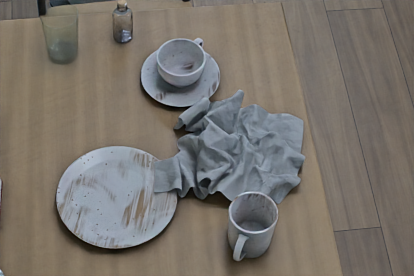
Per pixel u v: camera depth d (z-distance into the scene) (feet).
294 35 10.064
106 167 6.131
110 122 6.360
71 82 6.529
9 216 5.944
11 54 6.644
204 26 6.842
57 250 5.828
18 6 10.154
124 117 6.386
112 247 5.779
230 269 5.802
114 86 6.523
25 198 6.019
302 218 6.013
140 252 5.843
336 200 8.983
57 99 6.447
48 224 5.924
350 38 10.072
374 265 8.621
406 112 9.572
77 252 5.826
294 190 6.124
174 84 6.386
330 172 9.150
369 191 9.049
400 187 9.085
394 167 9.207
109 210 5.966
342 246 8.717
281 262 5.840
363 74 9.815
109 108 6.421
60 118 6.363
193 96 6.442
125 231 5.886
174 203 5.961
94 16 6.858
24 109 6.393
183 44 6.495
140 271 5.773
